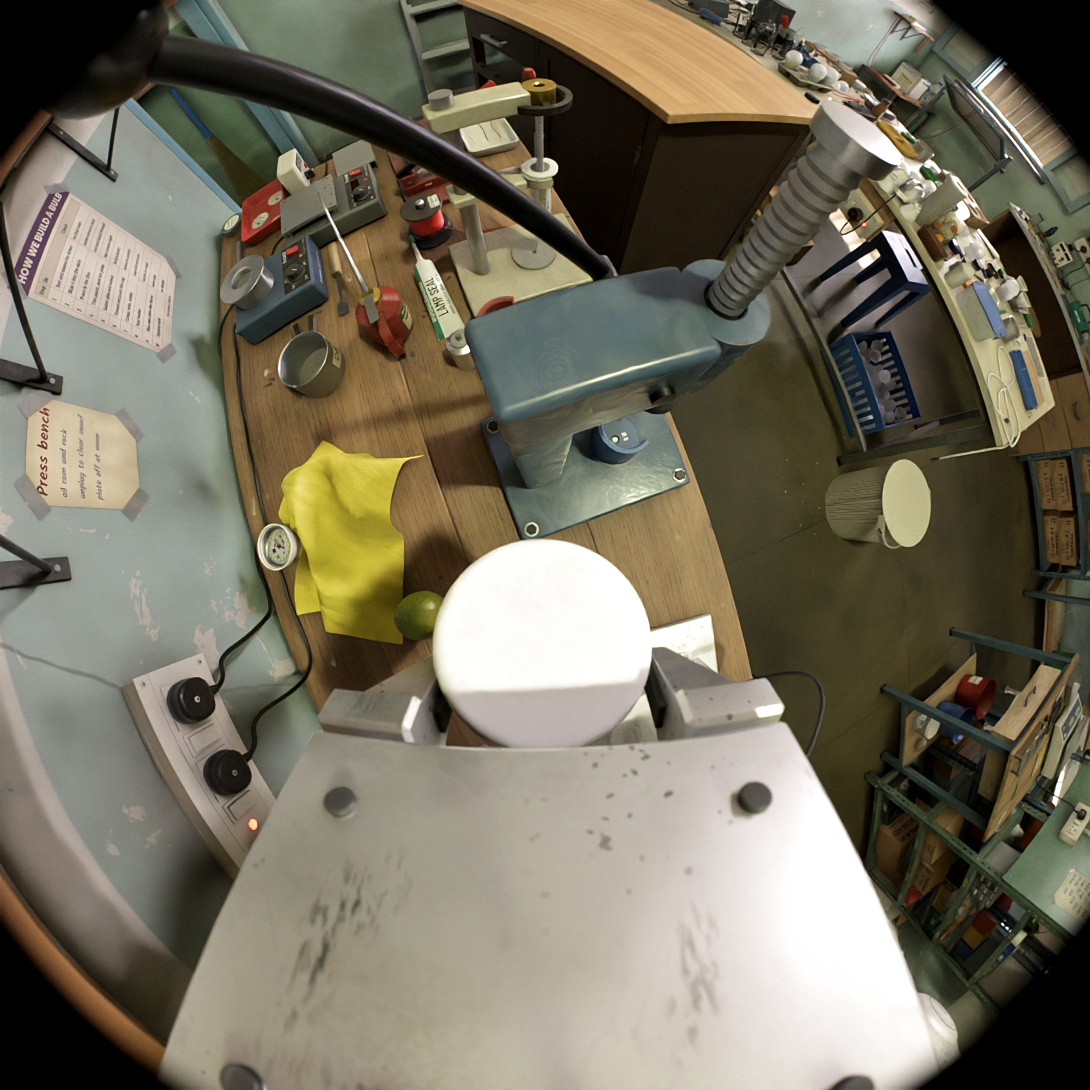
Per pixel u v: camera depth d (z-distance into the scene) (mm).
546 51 404
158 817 170
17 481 118
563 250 137
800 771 50
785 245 86
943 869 722
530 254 424
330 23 398
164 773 197
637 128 449
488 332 139
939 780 1153
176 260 332
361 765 58
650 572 457
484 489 455
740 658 461
